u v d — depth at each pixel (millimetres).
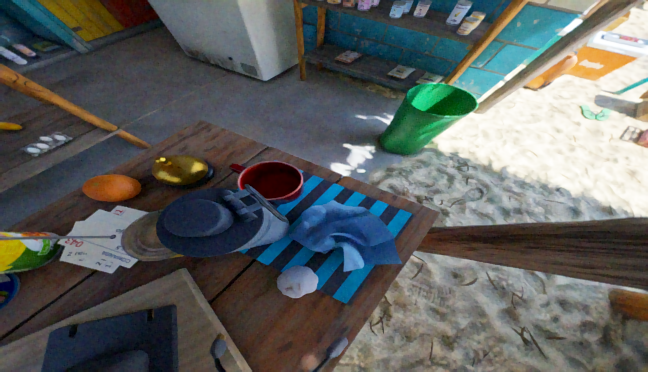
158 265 277
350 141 1586
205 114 1670
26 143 1167
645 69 2230
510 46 1250
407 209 329
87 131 1226
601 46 1834
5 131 1202
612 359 988
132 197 311
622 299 1050
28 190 1298
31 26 1865
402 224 313
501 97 1573
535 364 971
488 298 1097
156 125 1595
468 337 1012
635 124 1799
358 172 1451
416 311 1056
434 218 324
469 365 959
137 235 201
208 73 1926
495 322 1045
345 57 1567
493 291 1113
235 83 1870
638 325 1045
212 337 231
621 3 942
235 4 1238
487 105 1675
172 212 124
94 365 199
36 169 1089
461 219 1311
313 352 238
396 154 1541
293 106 1752
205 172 323
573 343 1016
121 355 209
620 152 1631
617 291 1095
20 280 263
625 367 974
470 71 1481
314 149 1536
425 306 1068
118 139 1517
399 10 1116
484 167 1515
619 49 1804
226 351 225
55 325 231
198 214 124
